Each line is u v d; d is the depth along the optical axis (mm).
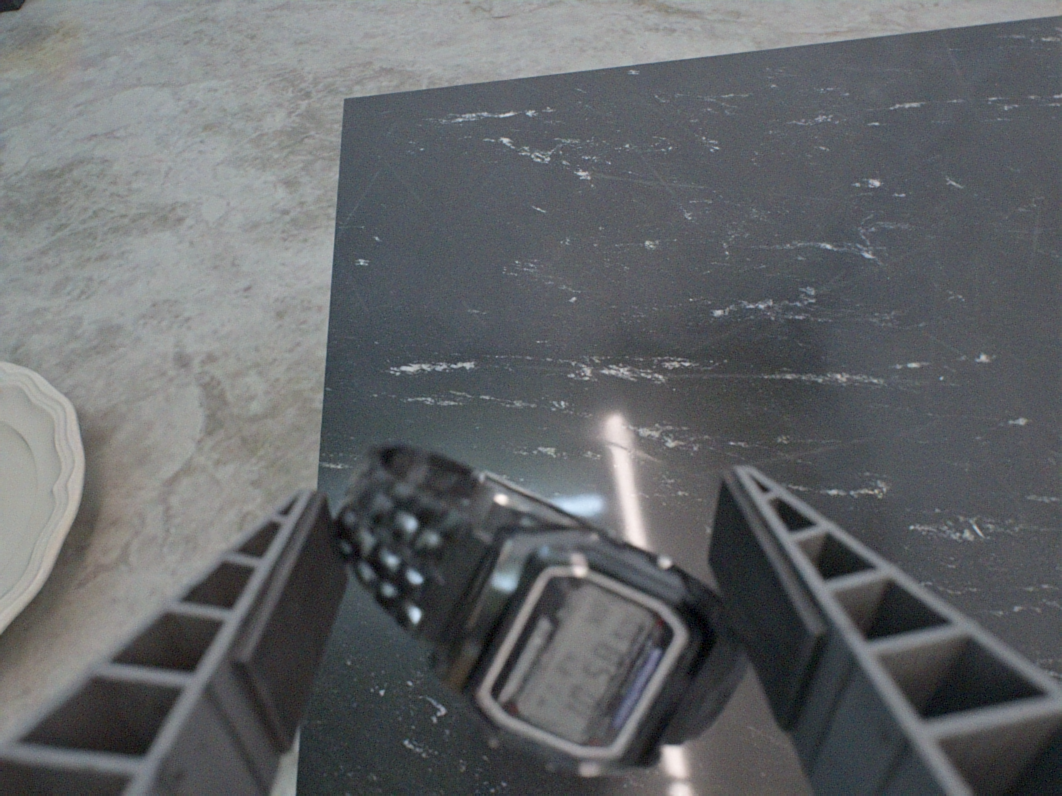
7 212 392
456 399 306
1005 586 249
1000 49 409
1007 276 321
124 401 318
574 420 296
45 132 429
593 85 416
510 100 414
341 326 332
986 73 398
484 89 421
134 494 292
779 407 293
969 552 256
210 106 432
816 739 68
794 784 221
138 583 272
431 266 348
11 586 243
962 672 62
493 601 73
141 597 269
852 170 364
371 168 390
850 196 354
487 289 338
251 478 293
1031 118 376
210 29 479
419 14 471
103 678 61
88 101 444
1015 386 291
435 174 384
